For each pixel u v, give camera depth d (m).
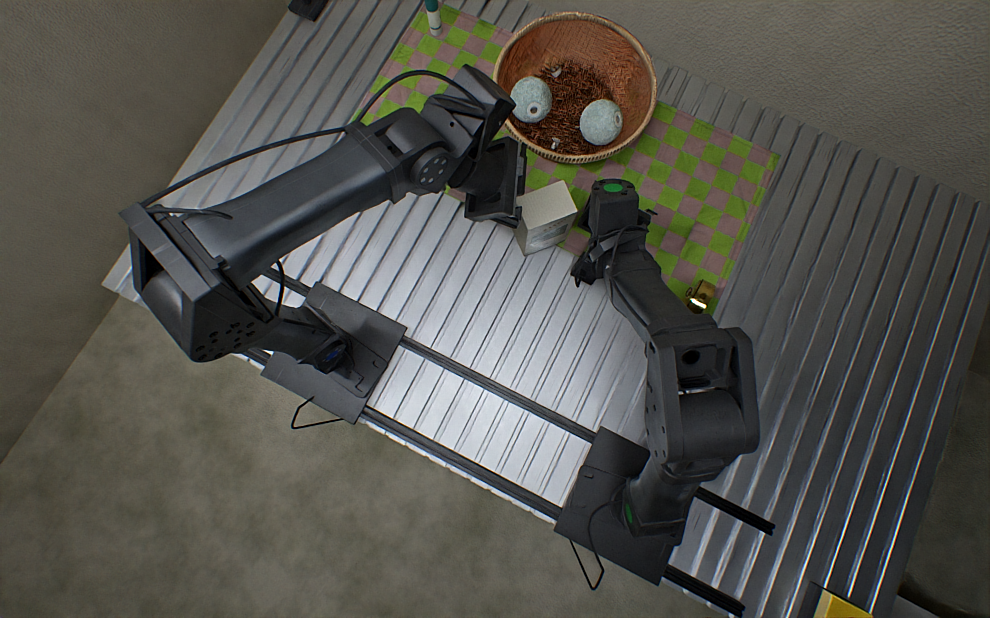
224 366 1.529
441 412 0.796
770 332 0.826
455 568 1.424
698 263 0.847
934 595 1.423
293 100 0.909
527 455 0.784
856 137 0.953
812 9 0.773
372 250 0.847
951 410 0.804
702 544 0.773
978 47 0.704
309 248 0.846
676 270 0.844
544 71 0.911
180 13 1.295
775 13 0.809
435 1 0.848
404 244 0.849
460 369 0.793
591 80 0.911
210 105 1.527
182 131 1.480
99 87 1.200
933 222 0.866
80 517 1.441
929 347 0.828
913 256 0.856
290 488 1.462
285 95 0.902
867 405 0.804
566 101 0.902
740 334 0.414
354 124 0.426
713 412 0.414
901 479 0.783
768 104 0.988
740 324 0.840
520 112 0.834
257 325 0.430
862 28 0.761
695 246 0.853
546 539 1.442
